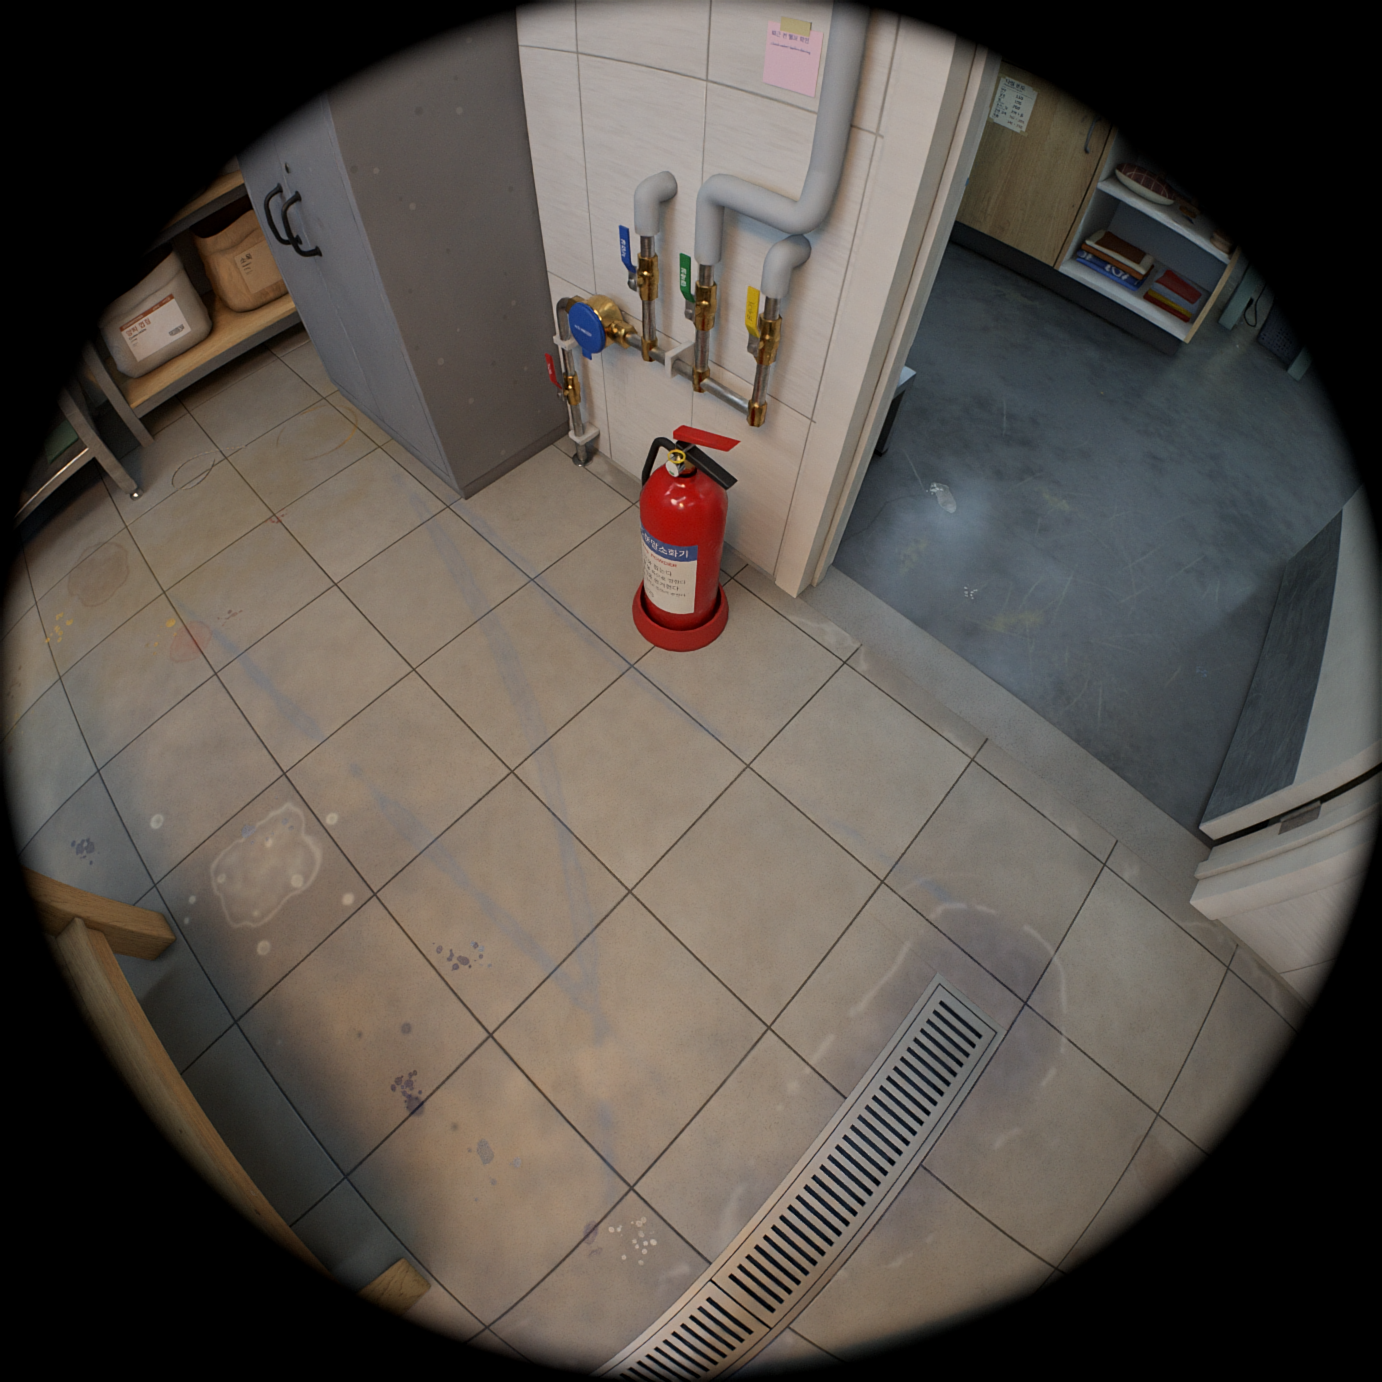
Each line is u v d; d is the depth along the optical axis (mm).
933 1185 799
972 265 1991
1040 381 1679
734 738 1120
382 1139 800
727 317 910
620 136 797
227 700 1114
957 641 1238
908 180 591
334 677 1147
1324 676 937
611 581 1276
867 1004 919
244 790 1034
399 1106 823
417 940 936
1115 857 1037
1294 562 1342
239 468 1405
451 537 1316
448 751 1087
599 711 1135
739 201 689
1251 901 883
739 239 797
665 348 1053
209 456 1426
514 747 1095
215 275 1412
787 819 1053
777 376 924
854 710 1156
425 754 1082
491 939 944
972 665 1213
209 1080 811
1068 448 1544
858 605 1271
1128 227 1966
